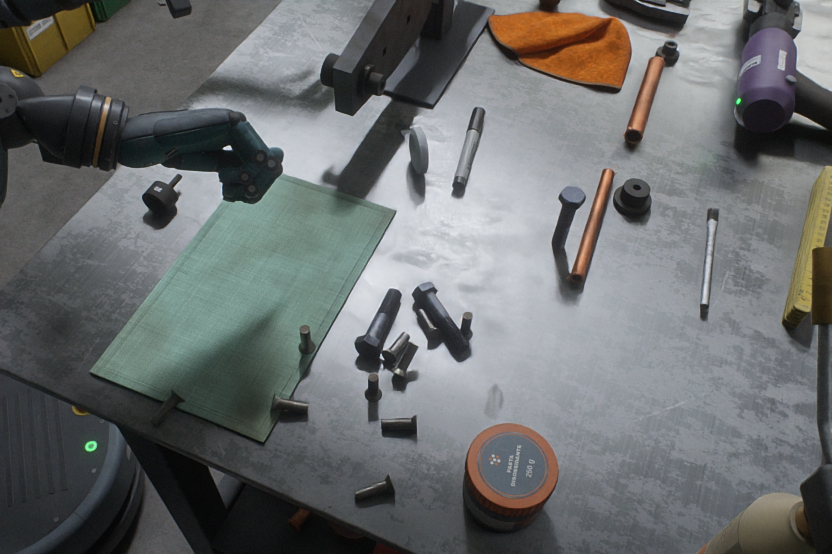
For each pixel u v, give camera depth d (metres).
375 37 0.825
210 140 0.616
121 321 0.747
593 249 0.832
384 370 0.727
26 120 0.564
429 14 1.017
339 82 0.813
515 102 0.978
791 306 0.769
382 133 0.931
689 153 0.934
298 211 0.841
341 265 0.798
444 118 0.953
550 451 0.616
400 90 0.973
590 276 0.809
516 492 0.593
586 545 0.634
